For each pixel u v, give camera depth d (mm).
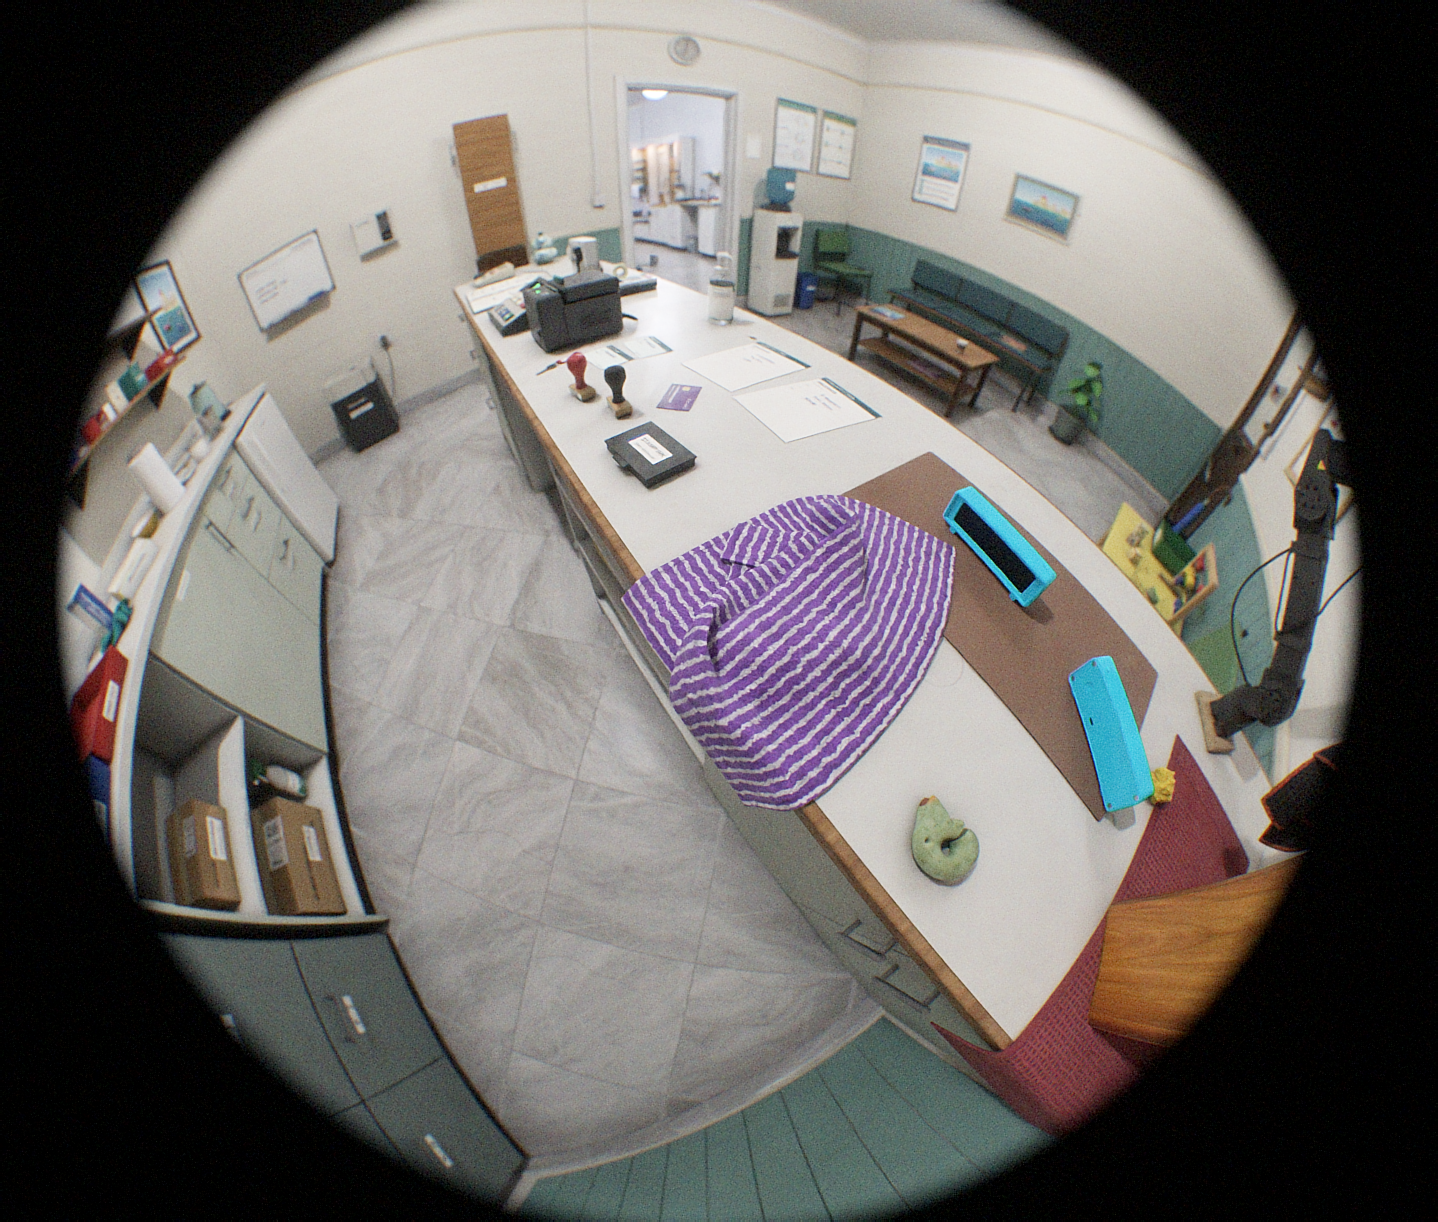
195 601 575
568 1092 544
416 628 1398
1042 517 499
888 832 277
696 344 767
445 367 2395
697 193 4983
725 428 577
